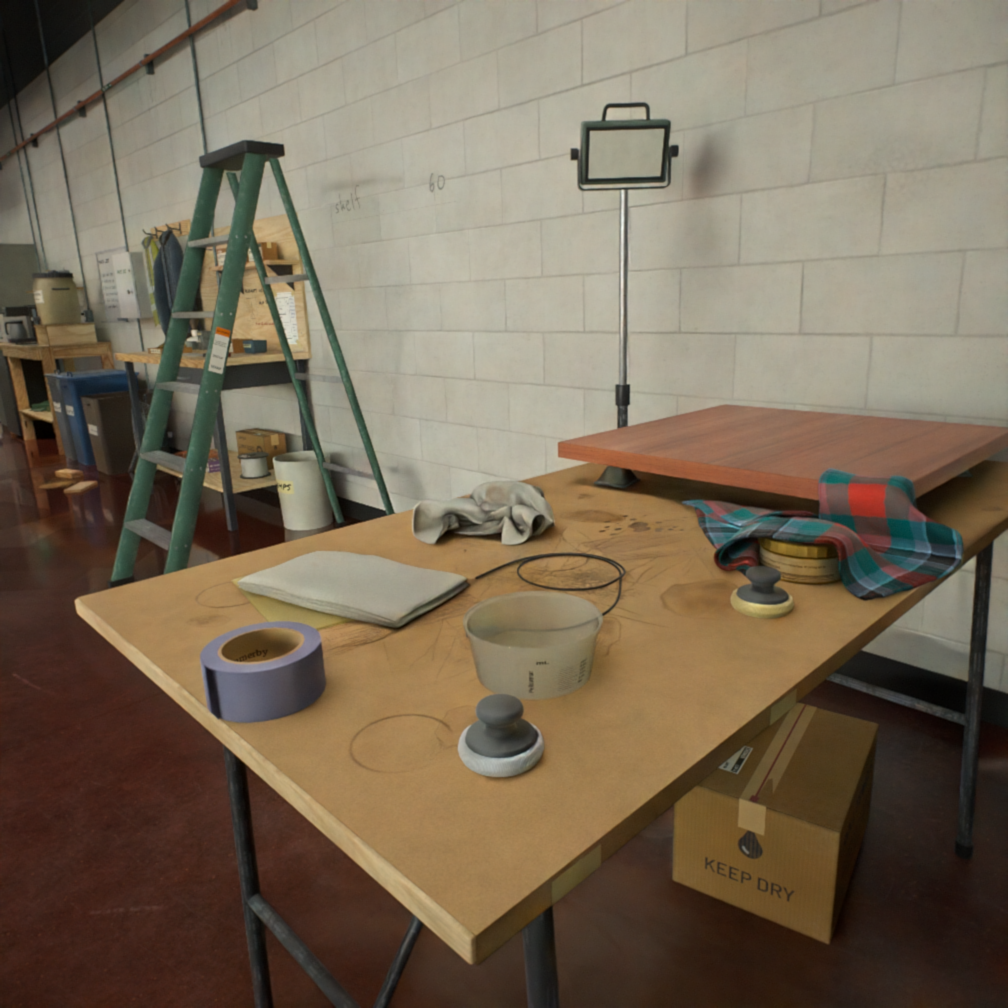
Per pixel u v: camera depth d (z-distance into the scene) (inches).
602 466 62.06
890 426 57.28
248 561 41.96
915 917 55.74
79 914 58.81
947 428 55.69
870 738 61.63
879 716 81.87
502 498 46.69
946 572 36.41
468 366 128.01
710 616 32.73
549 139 106.02
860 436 53.90
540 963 23.89
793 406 88.45
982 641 57.11
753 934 54.78
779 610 32.12
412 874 18.60
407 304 136.45
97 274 251.89
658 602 34.41
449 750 23.67
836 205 80.51
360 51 131.49
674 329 97.81
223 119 170.54
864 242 79.26
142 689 93.45
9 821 69.93
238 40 159.22
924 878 59.37
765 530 37.05
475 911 17.41
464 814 20.70
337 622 33.28
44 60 246.54
